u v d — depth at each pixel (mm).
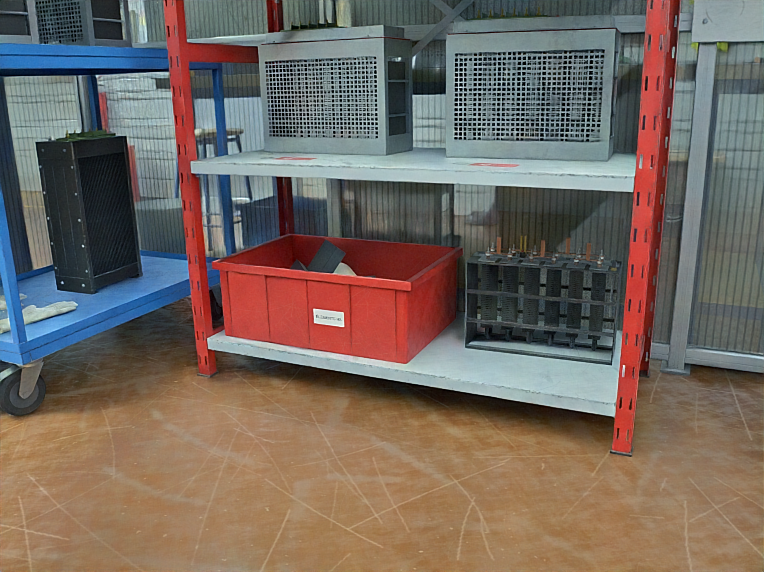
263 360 2123
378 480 1466
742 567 1166
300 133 1951
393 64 1845
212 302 2425
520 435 1640
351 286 1765
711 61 1726
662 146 1795
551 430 1660
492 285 1816
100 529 1311
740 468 1471
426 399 1840
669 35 1658
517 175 1478
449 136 1759
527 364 1746
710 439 1596
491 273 1798
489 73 1843
